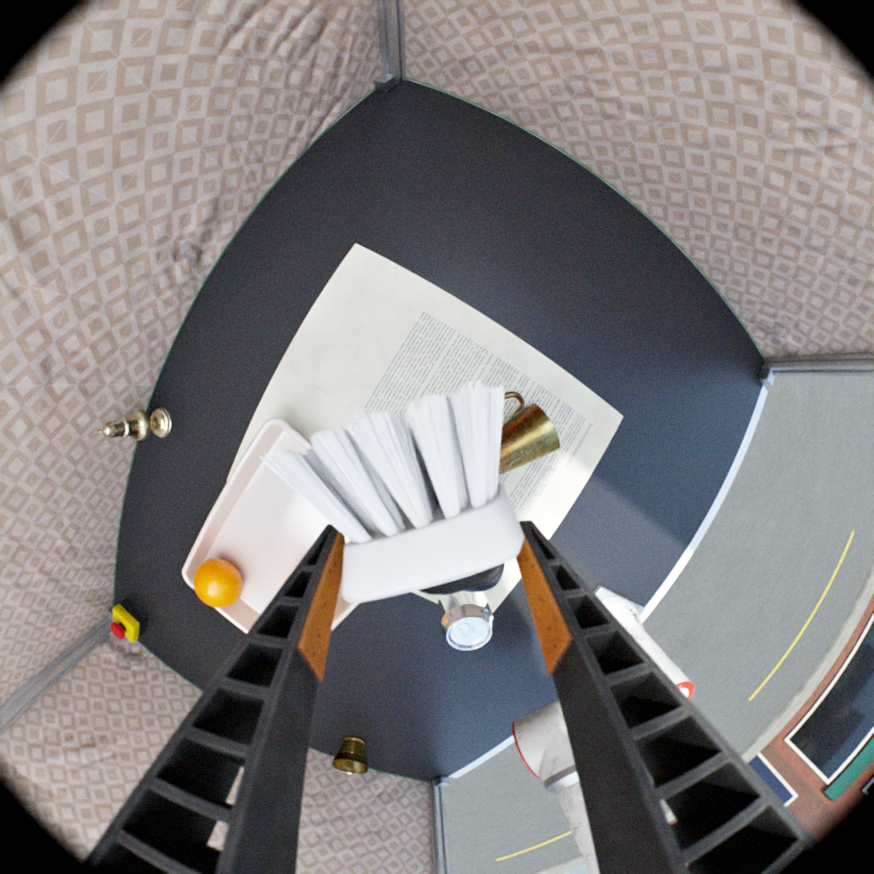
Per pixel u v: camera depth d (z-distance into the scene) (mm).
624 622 404
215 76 139
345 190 374
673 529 466
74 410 235
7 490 139
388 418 54
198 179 238
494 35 206
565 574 69
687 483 457
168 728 313
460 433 60
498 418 74
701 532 477
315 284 390
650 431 441
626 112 239
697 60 106
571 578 66
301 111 282
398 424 61
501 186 386
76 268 157
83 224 136
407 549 63
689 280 416
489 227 394
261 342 395
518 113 343
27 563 174
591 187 391
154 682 384
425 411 54
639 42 128
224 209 313
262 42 139
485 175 382
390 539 66
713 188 255
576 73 220
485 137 373
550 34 174
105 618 394
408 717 486
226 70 143
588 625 59
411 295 400
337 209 378
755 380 447
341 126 356
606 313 416
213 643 446
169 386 391
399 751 503
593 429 434
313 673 52
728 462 461
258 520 422
